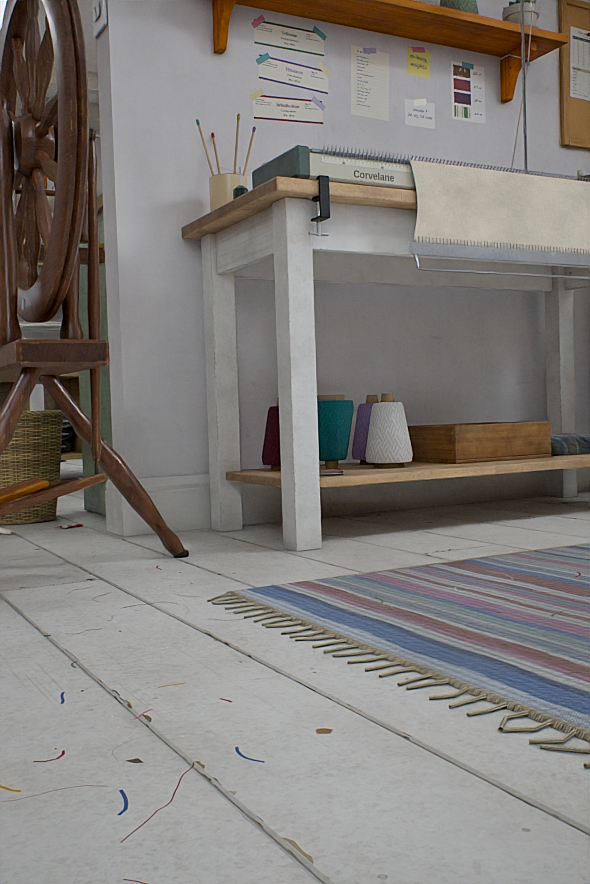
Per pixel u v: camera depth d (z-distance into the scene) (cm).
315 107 233.5
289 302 176.3
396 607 123.7
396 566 158.2
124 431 211.2
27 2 142.4
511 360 266.0
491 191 194.1
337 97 236.7
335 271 227.1
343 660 100.1
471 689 87.1
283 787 66.8
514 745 73.6
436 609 121.7
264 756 73.0
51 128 145.1
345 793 65.4
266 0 221.0
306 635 110.5
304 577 150.5
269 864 55.5
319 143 234.4
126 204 210.4
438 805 63.0
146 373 213.4
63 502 299.2
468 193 191.3
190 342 218.4
